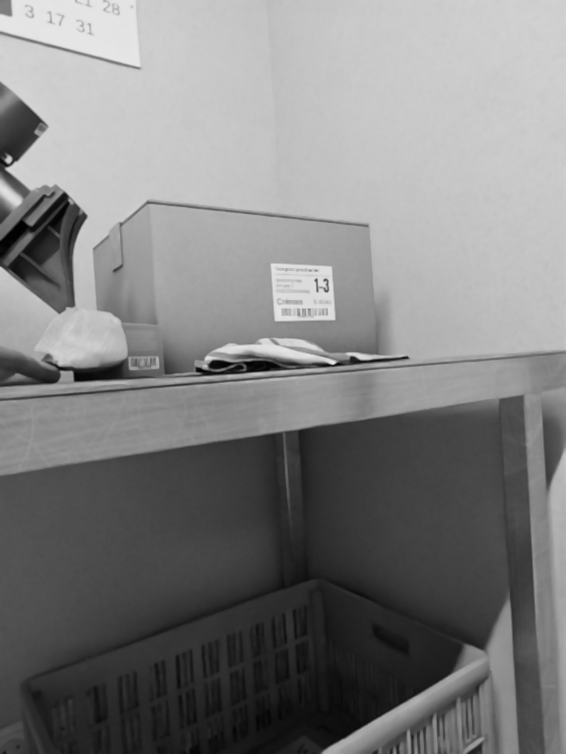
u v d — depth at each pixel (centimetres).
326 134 101.5
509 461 65.3
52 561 87.6
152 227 62.4
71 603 89.1
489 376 54.0
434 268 83.3
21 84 86.4
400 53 85.7
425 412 86.7
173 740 85.0
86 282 91.6
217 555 104.6
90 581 91.0
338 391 42.7
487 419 77.5
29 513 85.8
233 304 67.9
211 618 89.3
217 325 66.7
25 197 55.6
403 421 90.7
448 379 50.3
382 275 92.3
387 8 87.3
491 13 72.6
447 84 79.0
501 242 73.8
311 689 100.7
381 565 97.3
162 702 84.1
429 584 88.4
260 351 44.3
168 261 63.4
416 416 88.3
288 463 104.8
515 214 71.8
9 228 54.0
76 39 91.0
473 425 79.5
